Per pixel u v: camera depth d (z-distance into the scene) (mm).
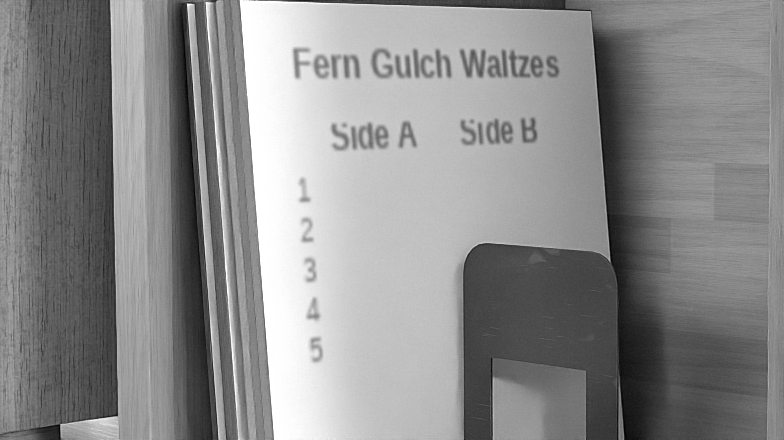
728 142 1283
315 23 1122
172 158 1142
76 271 1272
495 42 1229
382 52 1159
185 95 1147
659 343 1338
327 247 1119
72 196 1267
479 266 1155
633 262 1351
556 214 1261
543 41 1262
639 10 1334
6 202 1231
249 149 1083
